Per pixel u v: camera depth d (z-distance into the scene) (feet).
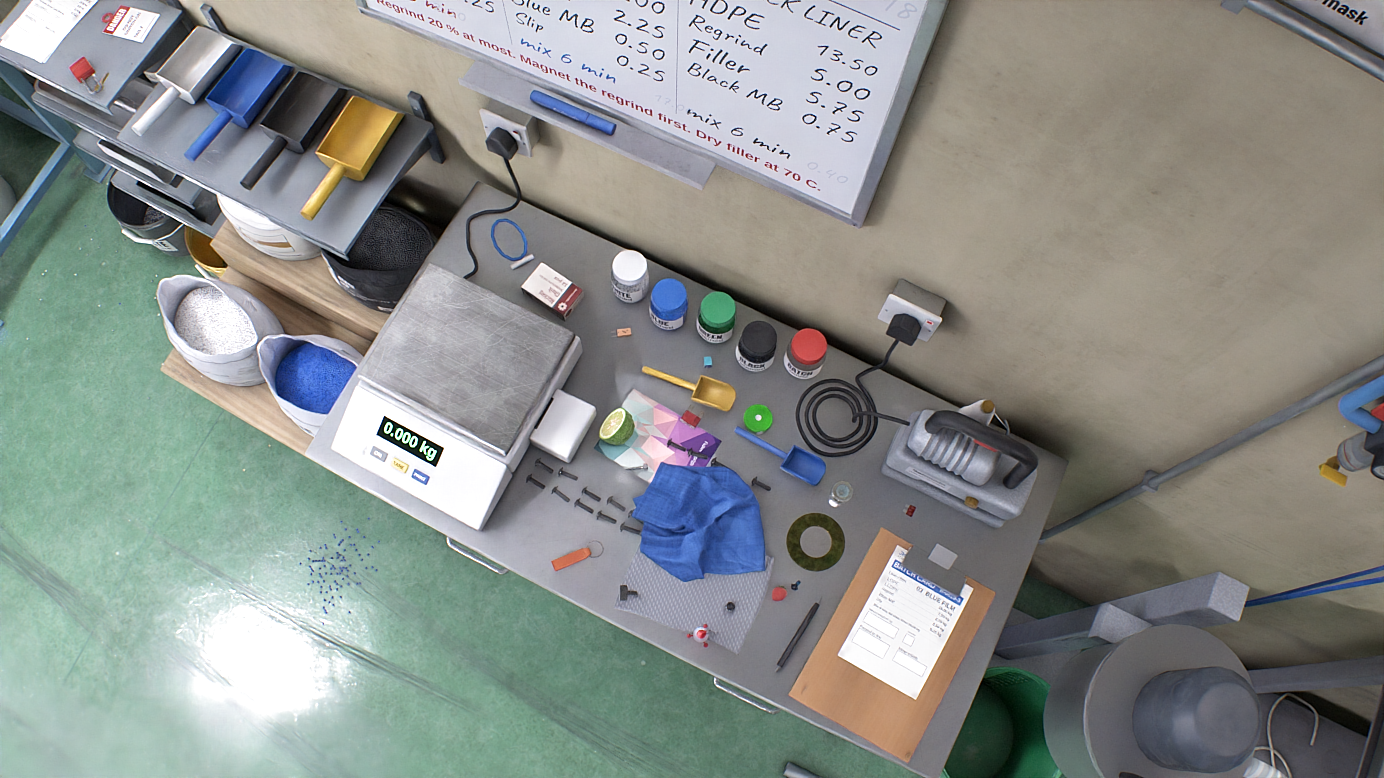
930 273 4.631
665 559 5.291
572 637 7.992
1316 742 7.180
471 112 5.408
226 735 7.629
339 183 5.527
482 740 7.704
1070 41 2.926
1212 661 4.561
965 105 3.453
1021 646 7.226
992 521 5.350
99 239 9.047
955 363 5.346
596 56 4.240
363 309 7.003
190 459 8.373
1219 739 3.971
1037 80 3.155
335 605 8.013
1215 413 4.432
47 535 8.103
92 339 8.712
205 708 7.692
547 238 5.944
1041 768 7.018
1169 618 4.978
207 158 5.571
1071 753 4.809
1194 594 4.744
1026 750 7.448
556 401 5.450
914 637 5.228
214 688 7.749
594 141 4.578
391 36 5.020
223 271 8.114
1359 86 2.465
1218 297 3.666
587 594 5.281
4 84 9.645
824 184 4.311
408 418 5.323
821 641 5.216
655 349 5.734
